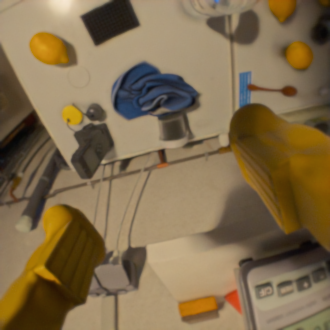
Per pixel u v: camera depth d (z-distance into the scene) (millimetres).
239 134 60
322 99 571
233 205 496
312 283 128
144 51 440
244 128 58
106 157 635
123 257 450
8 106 862
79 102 503
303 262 139
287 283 127
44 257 53
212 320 300
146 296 364
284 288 125
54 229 70
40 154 1036
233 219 464
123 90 483
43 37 333
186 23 404
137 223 524
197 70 485
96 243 81
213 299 244
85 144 471
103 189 669
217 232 146
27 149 1063
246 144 53
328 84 533
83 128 537
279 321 115
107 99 509
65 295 52
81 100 500
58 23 366
